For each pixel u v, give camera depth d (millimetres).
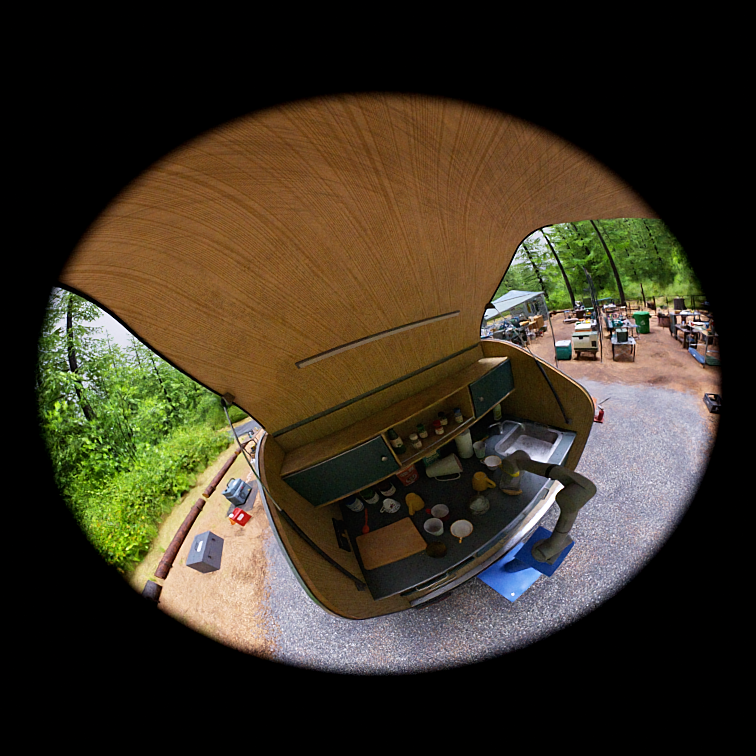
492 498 567
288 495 490
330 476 599
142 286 100
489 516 484
